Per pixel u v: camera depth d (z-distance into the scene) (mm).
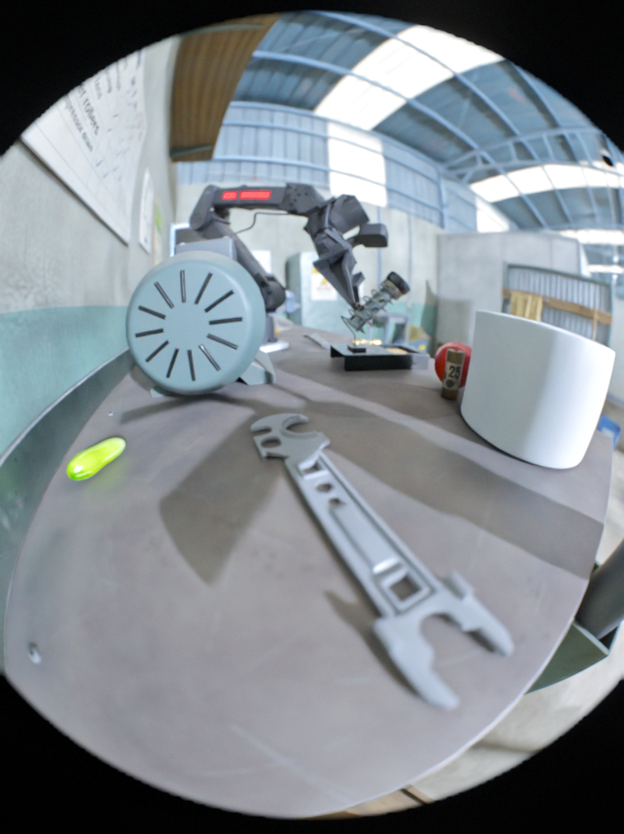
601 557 554
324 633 69
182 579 86
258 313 219
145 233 581
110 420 231
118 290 403
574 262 1474
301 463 161
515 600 64
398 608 73
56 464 141
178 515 122
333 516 122
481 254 2770
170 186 1052
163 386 225
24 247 74
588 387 103
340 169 2390
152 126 274
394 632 63
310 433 189
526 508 112
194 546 104
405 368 376
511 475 142
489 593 72
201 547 104
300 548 108
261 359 358
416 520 120
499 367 159
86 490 127
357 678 51
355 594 85
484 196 3508
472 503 125
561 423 123
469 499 128
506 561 85
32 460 105
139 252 560
